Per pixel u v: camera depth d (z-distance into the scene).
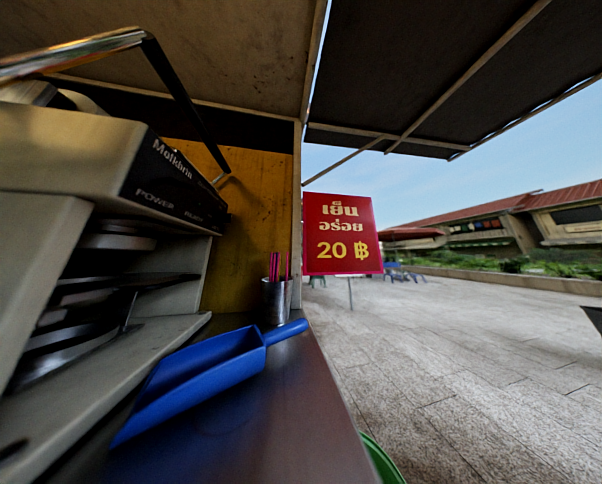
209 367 0.162
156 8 0.315
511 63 0.426
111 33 0.141
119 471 0.088
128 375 0.135
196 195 0.229
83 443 0.101
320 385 0.147
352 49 0.380
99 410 0.111
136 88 0.458
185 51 0.382
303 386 0.146
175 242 0.308
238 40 0.359
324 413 0.121
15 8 0.316
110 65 0.410
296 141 0.519
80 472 0.088
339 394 0.137
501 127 0.648
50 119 0.123
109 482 0.084
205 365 0.162
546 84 0.482
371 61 0.408
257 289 0.358
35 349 0.162
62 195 0.109
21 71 0.118
